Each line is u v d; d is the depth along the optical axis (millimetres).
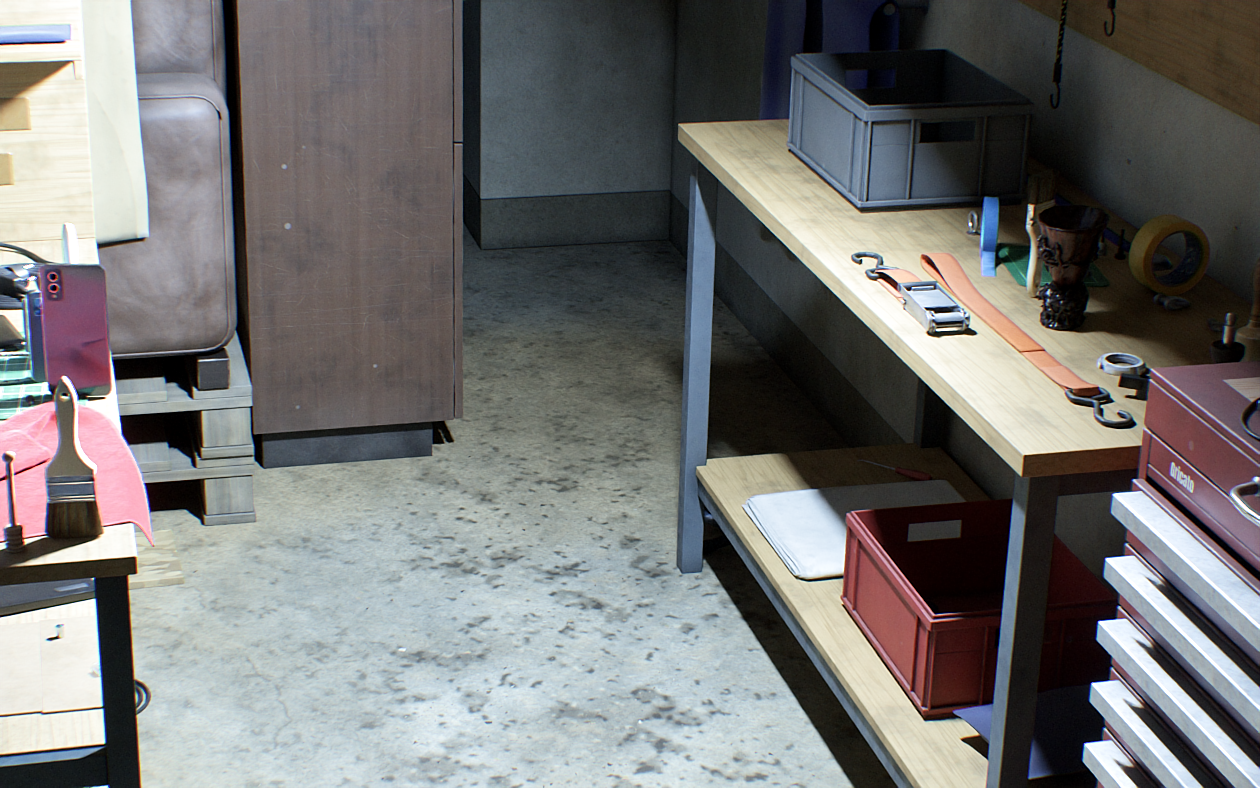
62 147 3285
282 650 3946
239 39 4303
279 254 4477
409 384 4647
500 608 4115
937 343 2995
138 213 4095
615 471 4702
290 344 4551
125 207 4080
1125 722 2507
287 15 4309
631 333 5472
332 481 4617
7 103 3243
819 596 3708
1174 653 2456
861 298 3155
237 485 4394
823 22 4625
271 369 4560
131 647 2409
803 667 3939
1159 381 2485
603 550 4351
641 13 5902
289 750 3636
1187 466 2436
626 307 5645
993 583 3722
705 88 5714
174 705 3760
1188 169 3328
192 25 4192
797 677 3905
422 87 4426
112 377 2832
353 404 4632
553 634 4027
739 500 4052
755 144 3884
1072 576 3489
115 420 2704
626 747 3673
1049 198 3130
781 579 3762
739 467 4189
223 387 4295
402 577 4221
